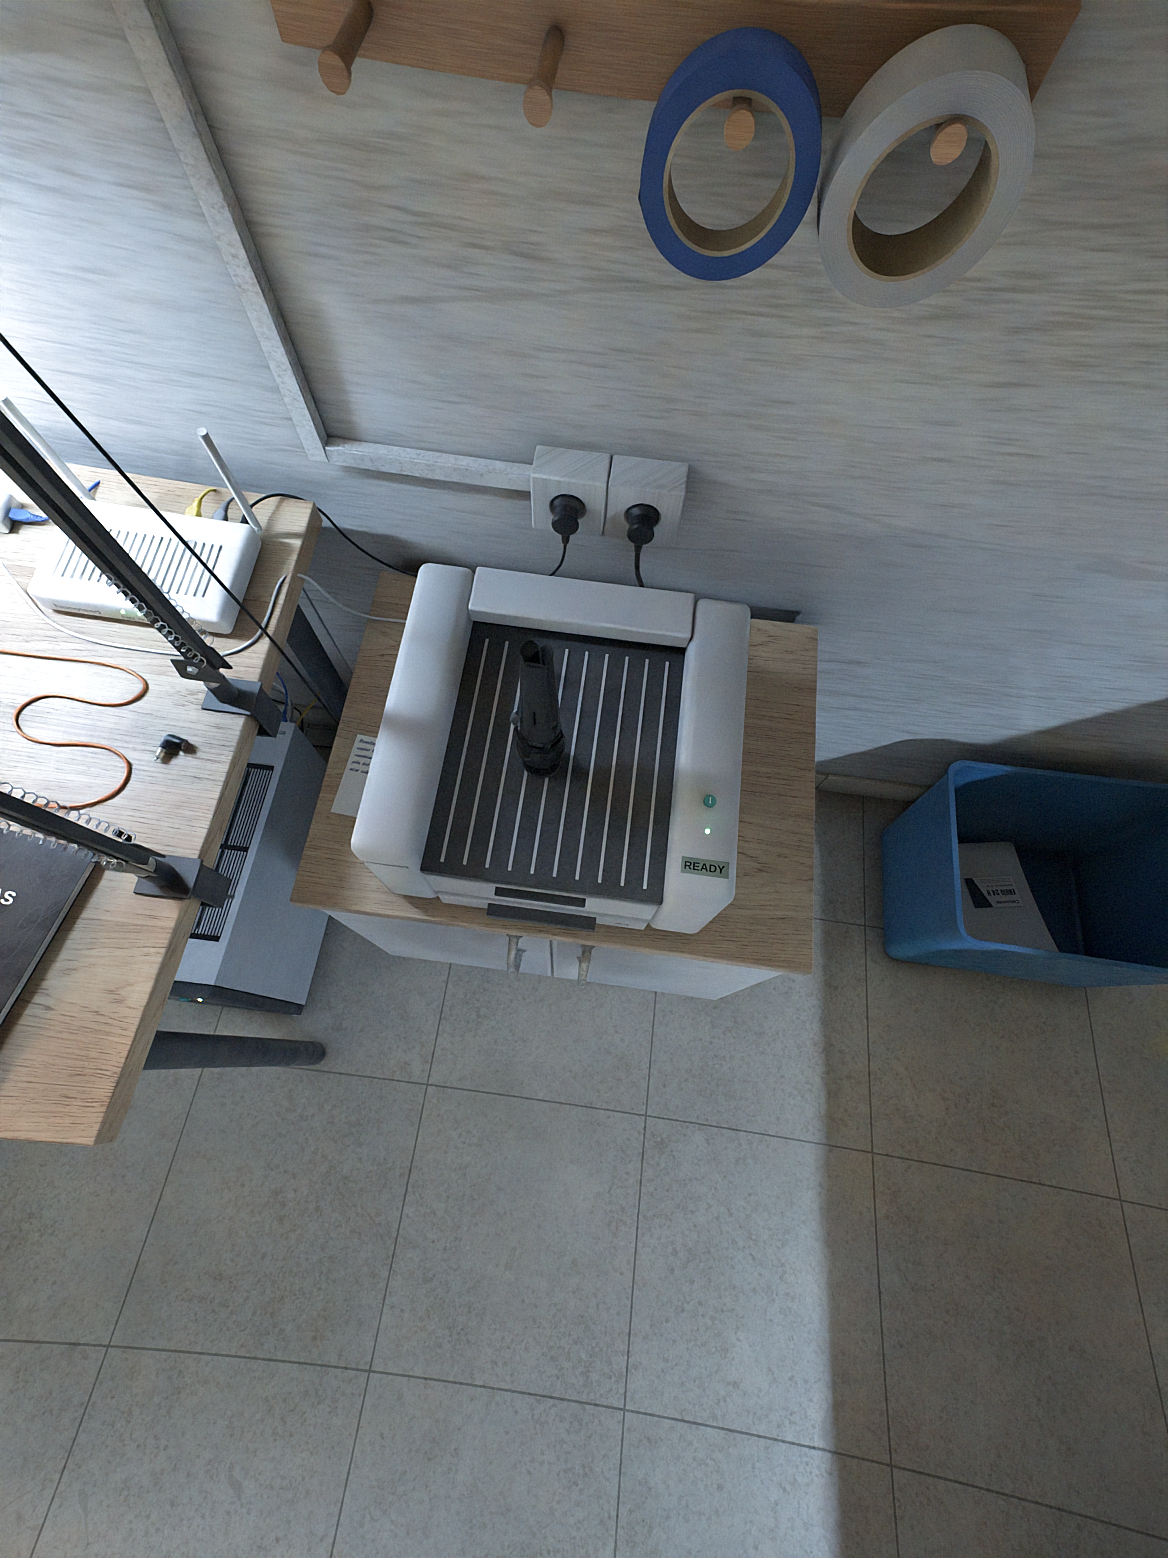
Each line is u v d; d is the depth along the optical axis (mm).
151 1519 1150
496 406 770
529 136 557
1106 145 533
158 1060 803
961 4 469
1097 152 536
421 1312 1233
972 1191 1321
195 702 797
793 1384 1218
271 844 1136
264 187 616
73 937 707
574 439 795
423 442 828
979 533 854
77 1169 1294
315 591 1134
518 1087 1352
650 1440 1188
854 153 472
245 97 566
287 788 1166
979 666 1096
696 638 766
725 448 782
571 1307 1240
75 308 746
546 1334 1227
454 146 569
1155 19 483
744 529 888
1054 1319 1264
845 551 903
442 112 553
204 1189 1286
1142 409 700
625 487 793
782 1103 1357
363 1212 1278
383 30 507
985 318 636
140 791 760
